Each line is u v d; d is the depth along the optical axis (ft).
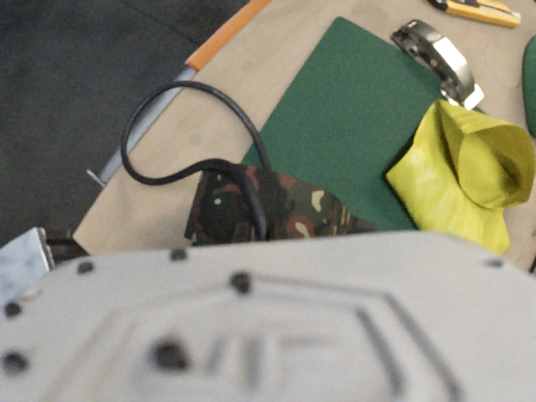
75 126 3.716
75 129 3.713
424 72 0.915
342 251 0.196
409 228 0.868
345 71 0.898
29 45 3.776
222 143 0.870
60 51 3.792
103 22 3.862
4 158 3.615
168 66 3.846
